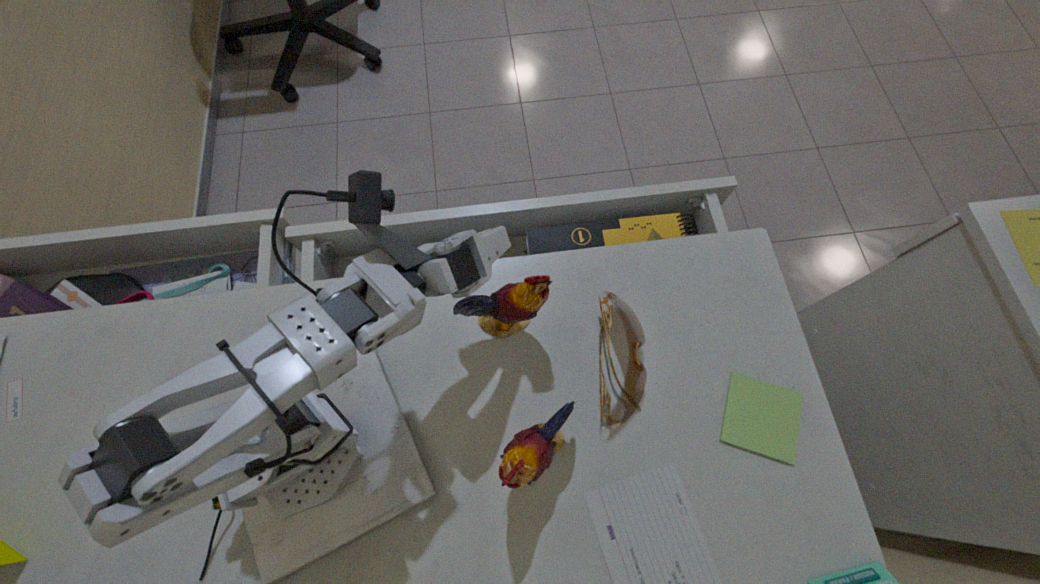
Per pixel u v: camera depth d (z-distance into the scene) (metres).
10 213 0.865
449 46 1.700
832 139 1.549
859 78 1.639
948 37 1.705
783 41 1.701
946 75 1.642
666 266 0.564
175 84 1.396
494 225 0.650
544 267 0.564
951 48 1.686
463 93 1.624
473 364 0.523
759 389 0.507
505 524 0.467
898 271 0.710
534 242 0.609
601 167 1.515
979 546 0.755
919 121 1.573
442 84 1.638
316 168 1.518
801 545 0.459
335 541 0.449
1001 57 1.670
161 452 0.250
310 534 0.451
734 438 0.490
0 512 0.472
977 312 0.601
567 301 0.549
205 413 0.314
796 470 0.483
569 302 0.548
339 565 0.455
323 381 0.297
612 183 1.493
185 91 1.441
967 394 0.627
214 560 0.457
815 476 0.481
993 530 0.614
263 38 1.718
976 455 0.625
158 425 0.261
